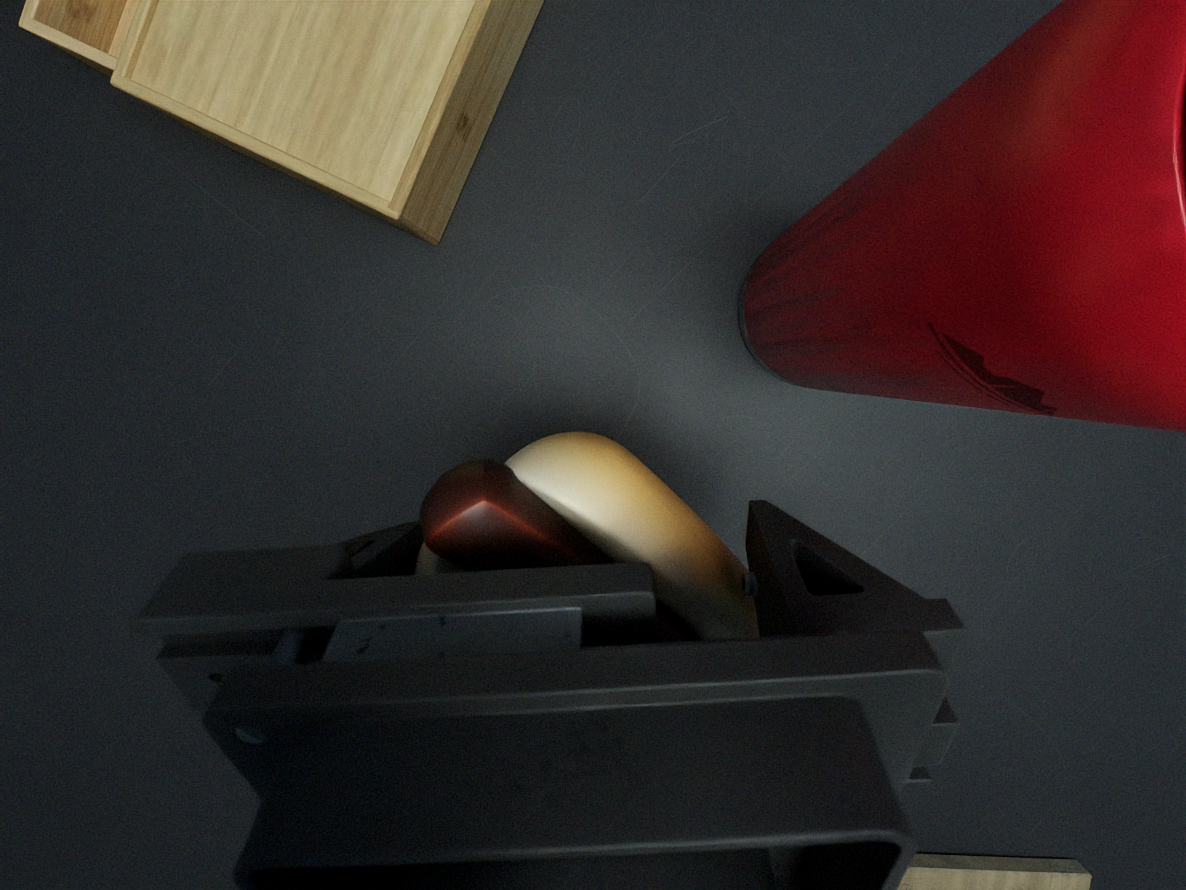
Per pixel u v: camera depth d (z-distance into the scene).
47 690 0.368
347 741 0.082
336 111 0.263
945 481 0.331
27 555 0.357
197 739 0.368
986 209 0.100
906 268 0.131
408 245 0.326
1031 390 0.117
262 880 0.075
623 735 0.080
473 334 0.330
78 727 0.371
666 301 0.324
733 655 0.085
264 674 0.087
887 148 0.161
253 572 0.105
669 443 0.334
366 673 0.086
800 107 0.309
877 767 0.075
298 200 0.324
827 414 0.329
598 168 0.317
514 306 0.328
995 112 0.099
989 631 0.341
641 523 0.130
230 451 0.344
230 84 0.263
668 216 0.319
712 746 0.078
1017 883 0.346
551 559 0.129
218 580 0.104
